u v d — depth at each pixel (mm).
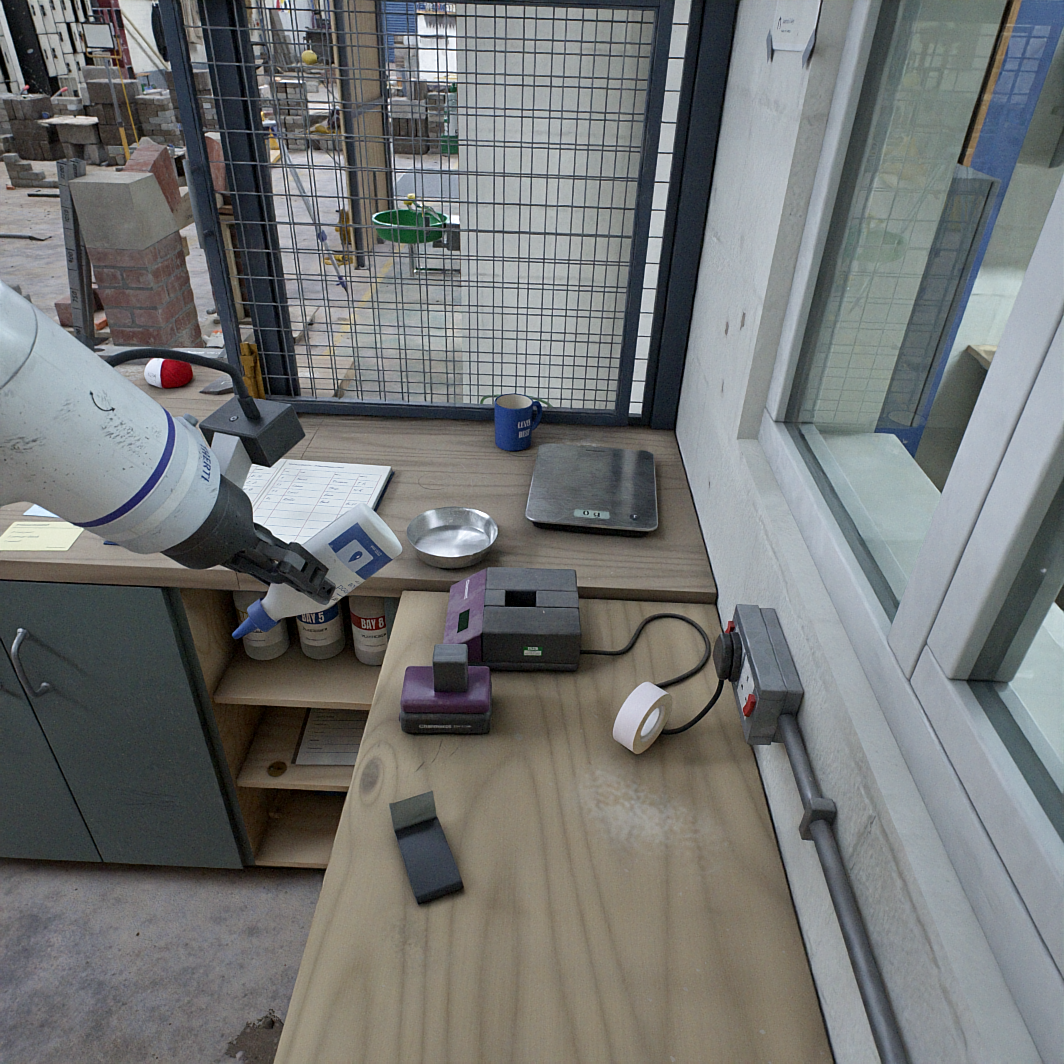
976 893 553
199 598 1376
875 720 709
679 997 744
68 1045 1501
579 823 900
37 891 1756
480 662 1088
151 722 1453
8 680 1404
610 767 968
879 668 724
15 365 426
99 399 473
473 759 972
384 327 4887
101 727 1466
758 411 1148
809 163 962
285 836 1769
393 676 1088
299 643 1578
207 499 558
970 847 563
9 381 425
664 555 1316
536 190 2567
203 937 1681
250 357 1591
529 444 1620
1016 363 536
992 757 545
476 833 885
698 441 1458
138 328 3041
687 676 1100
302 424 1681
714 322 1365
